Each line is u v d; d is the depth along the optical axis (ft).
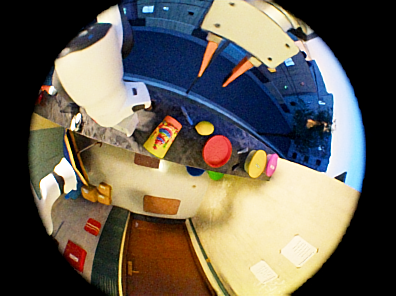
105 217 2.653
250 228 2.186
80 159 2.497
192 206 5.225
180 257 2.889
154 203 4.398
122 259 1.402
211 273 1.854
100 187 2.987
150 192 4.227
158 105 1.033
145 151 1.109
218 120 1.326
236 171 1.664
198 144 1.313
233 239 2.499
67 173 0.536
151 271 1.591
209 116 1.271
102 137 0.860
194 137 1.273
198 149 1.329
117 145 0.964
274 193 1.999
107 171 3.288
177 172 4.449
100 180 3.190
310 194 1.013
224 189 4.010
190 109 1.169
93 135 0.795
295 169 1.610
